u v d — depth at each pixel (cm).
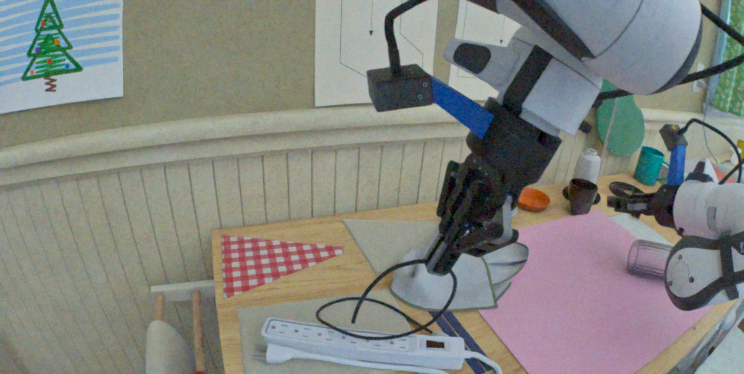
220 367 86.5
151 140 56.0
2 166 45.0
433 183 84.0
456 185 37.6
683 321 51.0
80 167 53.6
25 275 56.6
